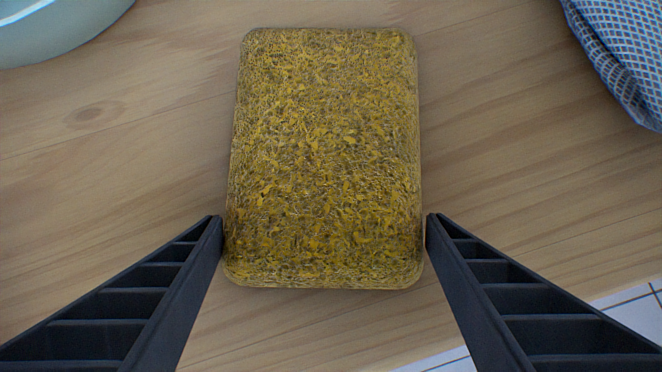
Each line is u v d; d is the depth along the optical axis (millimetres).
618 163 211
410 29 233
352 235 179
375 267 178
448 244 161
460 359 759
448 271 156
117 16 232
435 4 236
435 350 192
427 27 233
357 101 195
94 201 213
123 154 219
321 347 193
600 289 196
